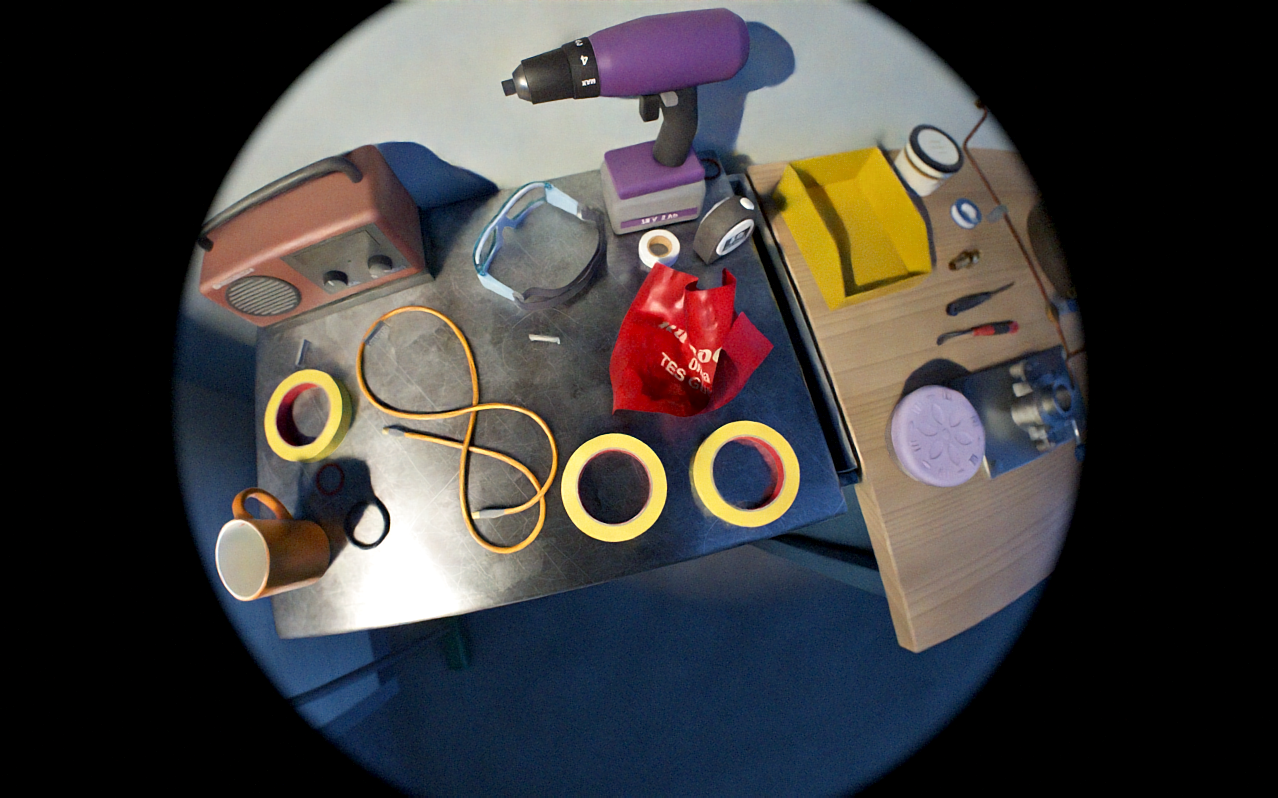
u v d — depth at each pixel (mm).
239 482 828
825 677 1200
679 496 426
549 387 455
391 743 1139
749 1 344
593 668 1215
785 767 1128
